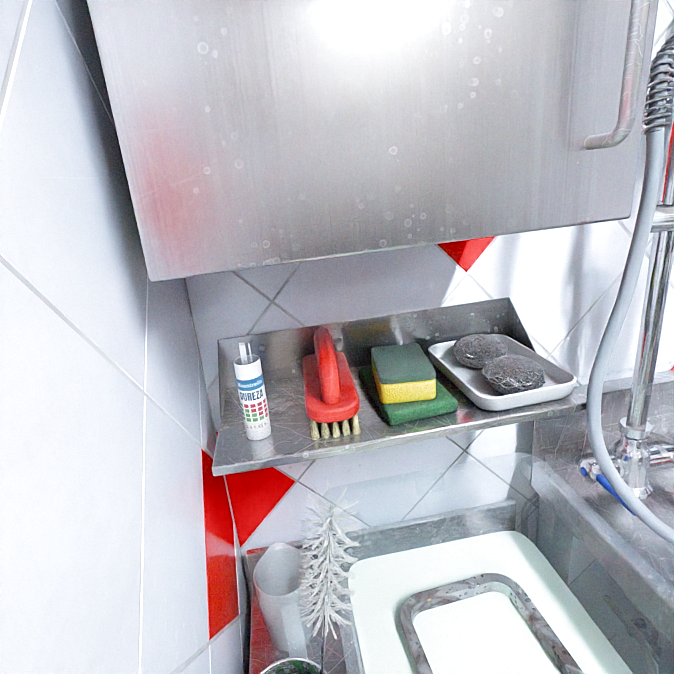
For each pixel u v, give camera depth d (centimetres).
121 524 27.7
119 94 26.9
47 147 24.5
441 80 29.0
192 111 27.7
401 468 69.6
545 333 65.5
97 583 23.6
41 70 25.0
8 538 17.2
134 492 30.5
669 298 66.5
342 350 61.5
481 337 57.6
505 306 62.7
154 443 36.2
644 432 57.4
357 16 27.2
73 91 29.0
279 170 29.4
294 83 27.9
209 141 28.3
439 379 56.1
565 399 48.1
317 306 59.6
